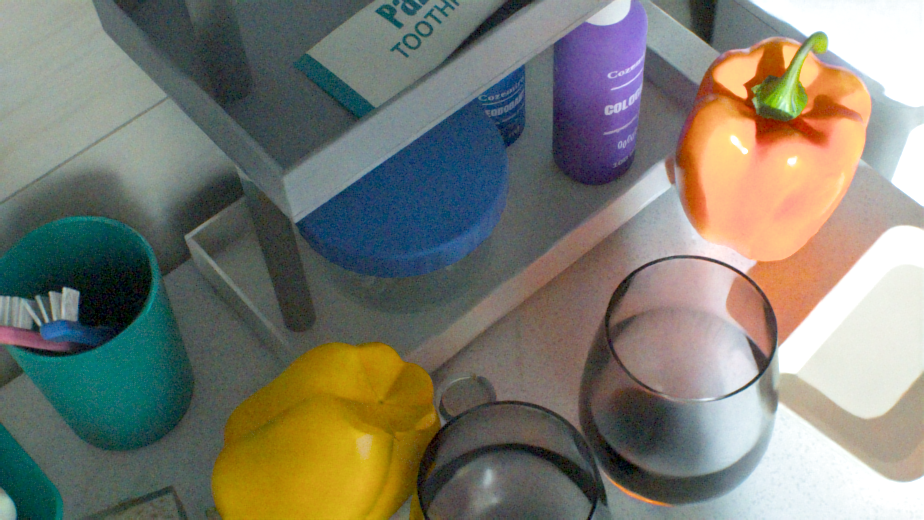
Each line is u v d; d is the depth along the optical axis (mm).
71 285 631
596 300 683
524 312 681
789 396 644
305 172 474
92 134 618
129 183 657
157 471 641
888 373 650
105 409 604
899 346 657
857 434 633
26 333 499
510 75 674
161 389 618
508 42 510
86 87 596
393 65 518
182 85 499
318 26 538
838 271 687
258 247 694
